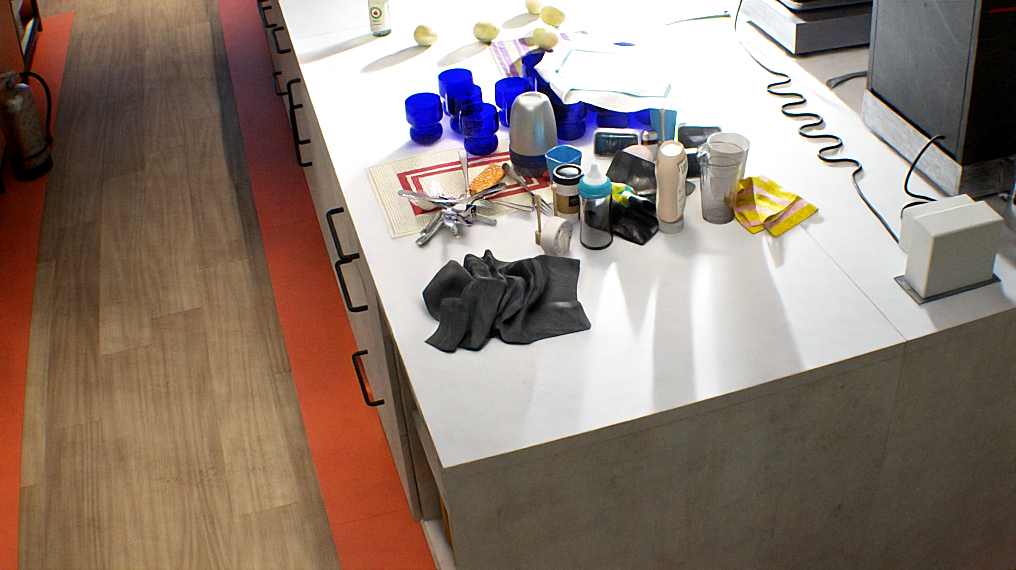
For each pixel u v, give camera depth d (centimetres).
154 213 413.4
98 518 284.5
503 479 176.3
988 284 201.0
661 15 310.9
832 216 222.5
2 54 469.2
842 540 217.2
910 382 196.2
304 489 292.6
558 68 260.3
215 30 562.7
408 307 204.7
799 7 282.6
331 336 346.2
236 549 275.4
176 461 302.5
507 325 197.0
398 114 267.9
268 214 407.3
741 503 199.1
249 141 455.8
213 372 334.2
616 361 189.5
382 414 279.6
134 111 489.6
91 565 270.4
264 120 470.7
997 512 233.9
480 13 318.0
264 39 546.0
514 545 186.0
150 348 345.2
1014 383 208.3
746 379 183.9
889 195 228.2
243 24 565.9
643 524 193.4
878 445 203.3
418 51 298.1
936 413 204.3
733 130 253.5
